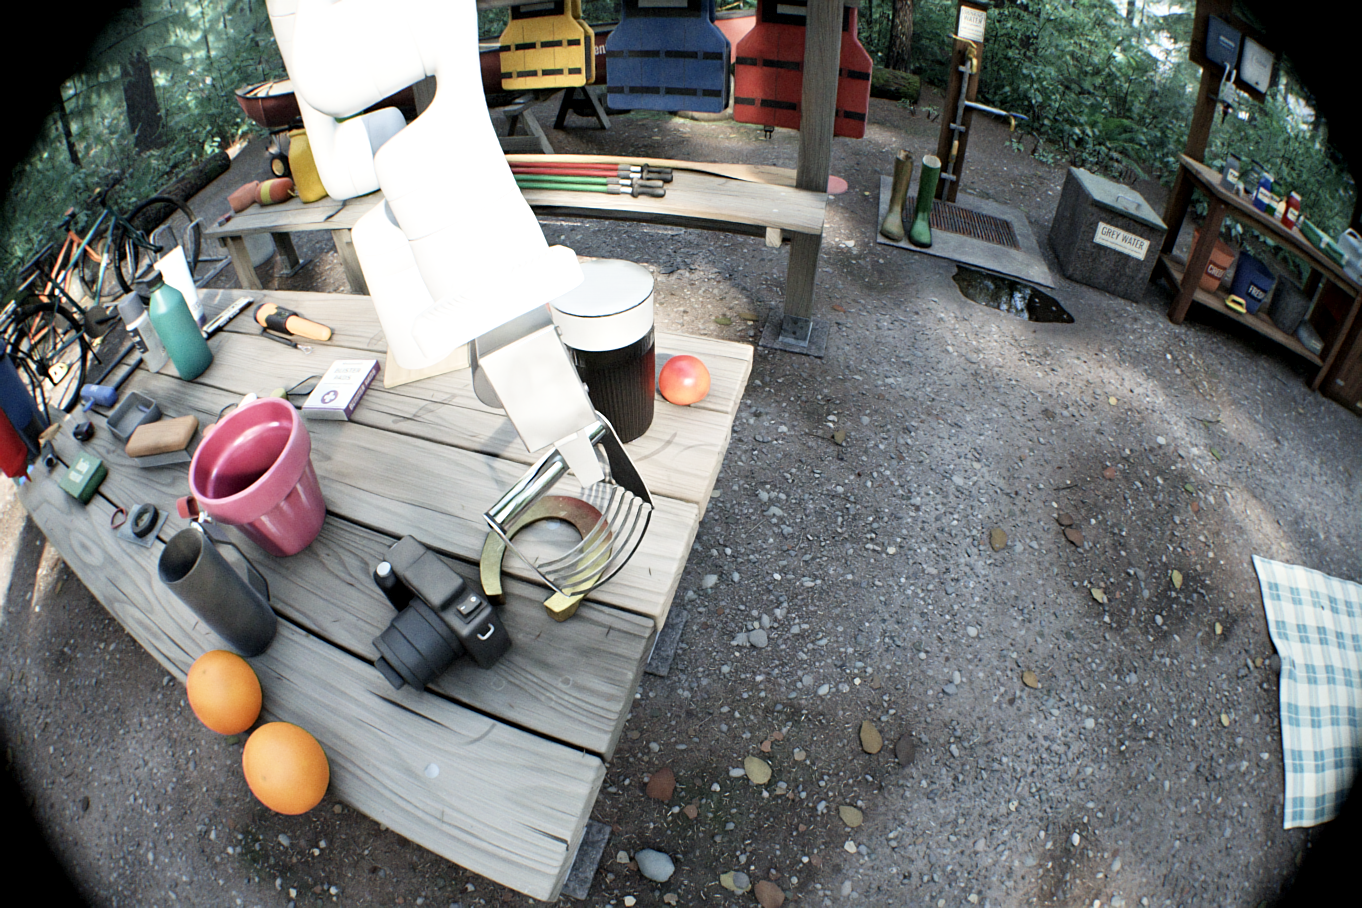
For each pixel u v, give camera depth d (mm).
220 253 2990
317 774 366
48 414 1185
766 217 1472
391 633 434
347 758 418
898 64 4519
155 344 779
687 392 652
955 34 2213
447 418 679
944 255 2457
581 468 412
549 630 505
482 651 456
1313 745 880
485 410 686
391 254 602
